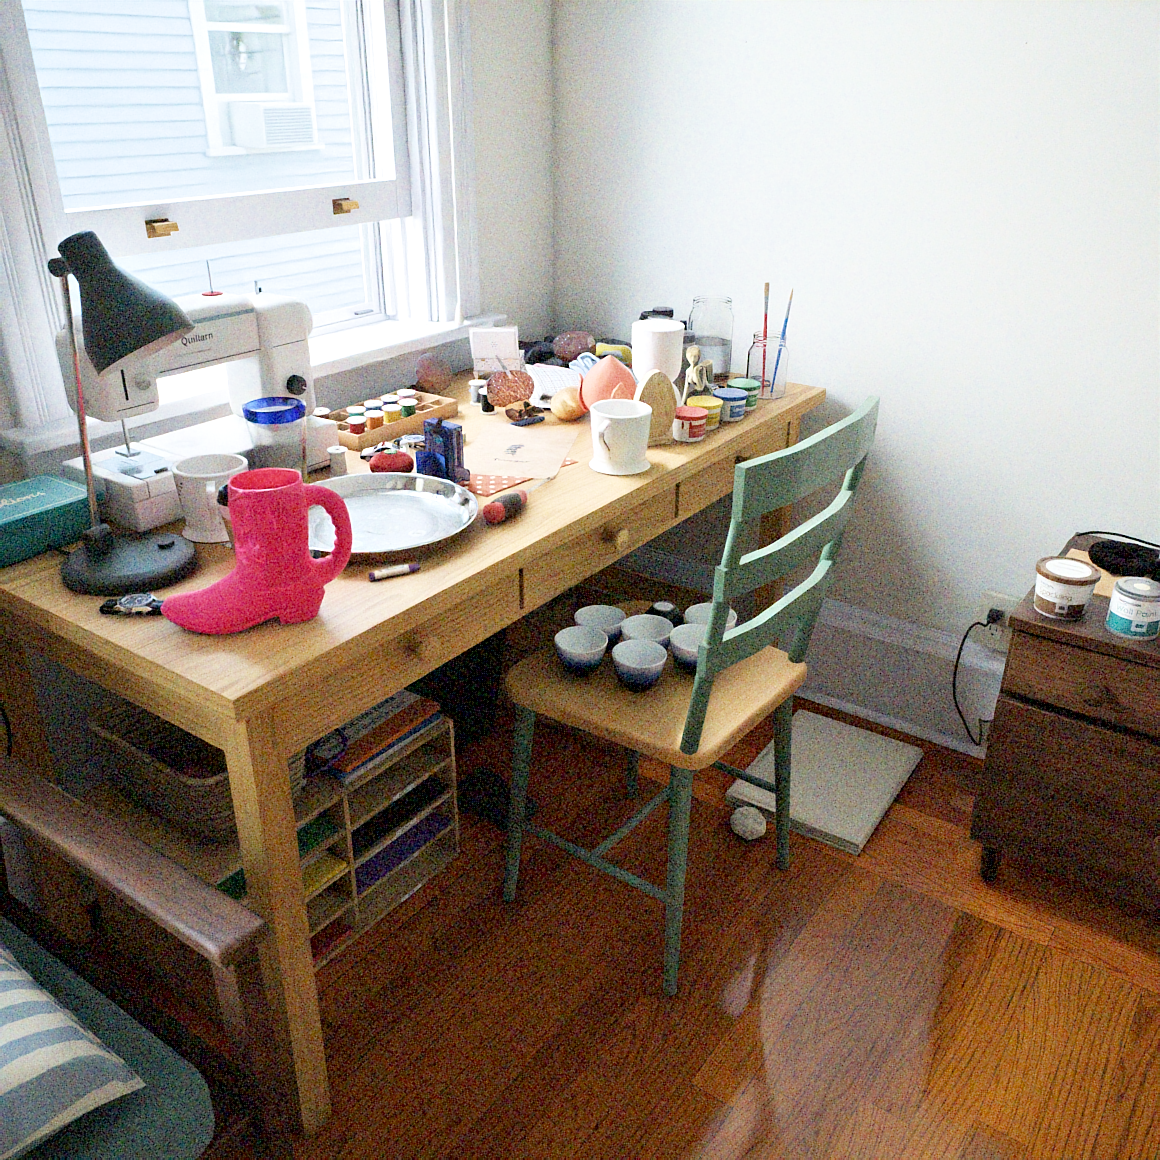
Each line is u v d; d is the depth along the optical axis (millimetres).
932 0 1895
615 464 1748
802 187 2141
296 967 1382
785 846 1966
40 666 1749
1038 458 2055
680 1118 1527
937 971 1774
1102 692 1646
